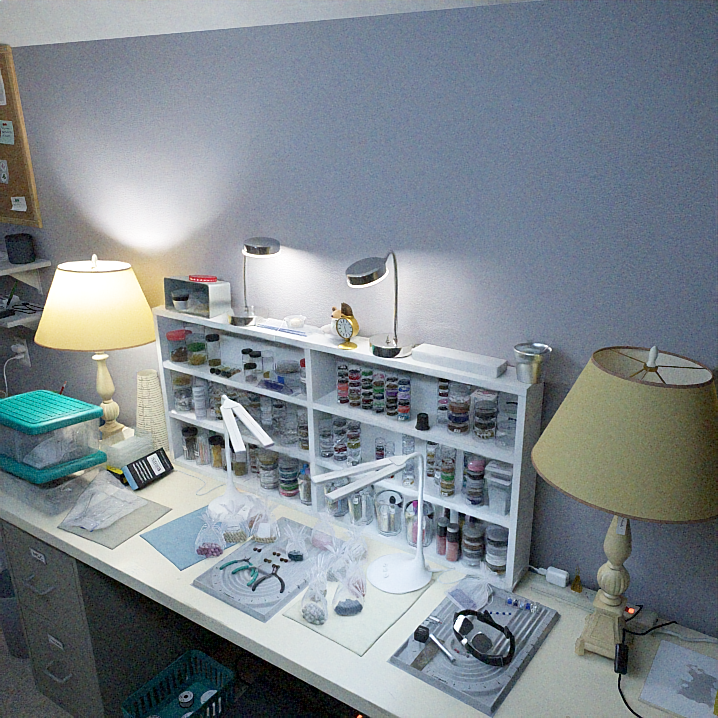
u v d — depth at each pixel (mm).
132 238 2209
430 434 1632
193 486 2108
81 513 1973
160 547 1817
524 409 1472
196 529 1891
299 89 1691
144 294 2260
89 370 2572
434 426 1671
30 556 2049
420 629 1476
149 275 2217
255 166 1841
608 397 1196
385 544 1820
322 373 1826
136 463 2092
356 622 1546
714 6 1180
